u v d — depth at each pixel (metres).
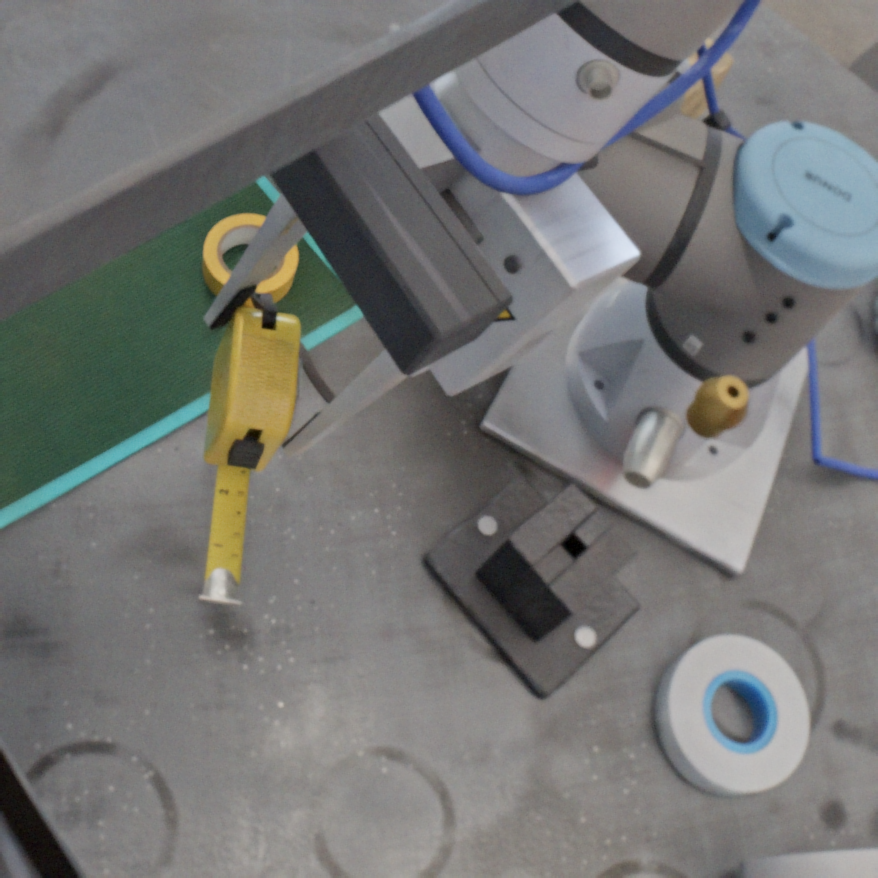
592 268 0.323
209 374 0.619
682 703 0.486
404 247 0.283
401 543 0.560
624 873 0.447
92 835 0.453
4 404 0.598
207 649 0.517
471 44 0.207
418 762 0.483
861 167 0.472
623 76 0.299
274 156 0.186
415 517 0.570
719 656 0.502
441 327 0.270
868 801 0.465
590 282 0.320
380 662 0.516
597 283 0.331
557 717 0.499
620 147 0.488
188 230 0.686
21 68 0.176
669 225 0.479
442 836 0.459
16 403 0.599
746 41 0.848
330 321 0.647
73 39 0.181
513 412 0.604
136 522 0.560
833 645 0.522
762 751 0.468
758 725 0.488
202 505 0.569
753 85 0.814
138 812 0.462
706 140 0.490
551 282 0.320
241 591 0.538
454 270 0.282
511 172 0.335
